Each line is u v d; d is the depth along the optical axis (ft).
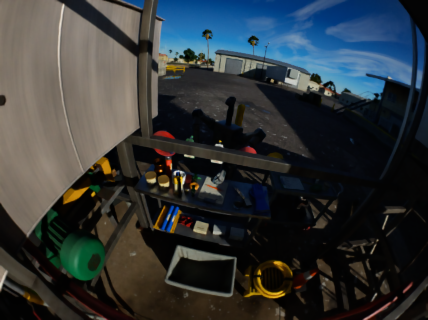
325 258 5.024
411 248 3.754
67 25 0.678
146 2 1.461
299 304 3.525
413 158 2.268
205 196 4.200
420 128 1.763
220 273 4.493
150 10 1.540
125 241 5.090
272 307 3.570
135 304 3.147
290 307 3.480
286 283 3.670
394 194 2.584
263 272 4.190
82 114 1.336
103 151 1.840
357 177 2.486
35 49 0.476
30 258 1.280
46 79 0.733
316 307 3.258
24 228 0.569
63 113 1.060
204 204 3.979
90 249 1.792
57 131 1.027
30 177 0.726
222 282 4.209
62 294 0.565
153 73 2.699
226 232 5.531
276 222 6.058
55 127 0.992
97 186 3.643
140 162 9.534
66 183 1.216
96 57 1.263
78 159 1.381
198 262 4.734
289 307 3.486
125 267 4.194
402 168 2.417
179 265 4.519
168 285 4.049
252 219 7.048
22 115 0.573
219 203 4.054
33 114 0.695
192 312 3.353
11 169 0.503
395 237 5.151
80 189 3.022
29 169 0.715
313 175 2.595
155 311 3.133
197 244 5.662
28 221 0.640
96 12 0.919
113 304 2.860
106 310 0.682
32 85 0.599
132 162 4.054
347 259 4.871
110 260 4.218
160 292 3.765
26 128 0.644
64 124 1.105
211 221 5.887
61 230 1.734
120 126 2.135
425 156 1.569
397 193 2.467
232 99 4.800
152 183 4.192
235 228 5.410
